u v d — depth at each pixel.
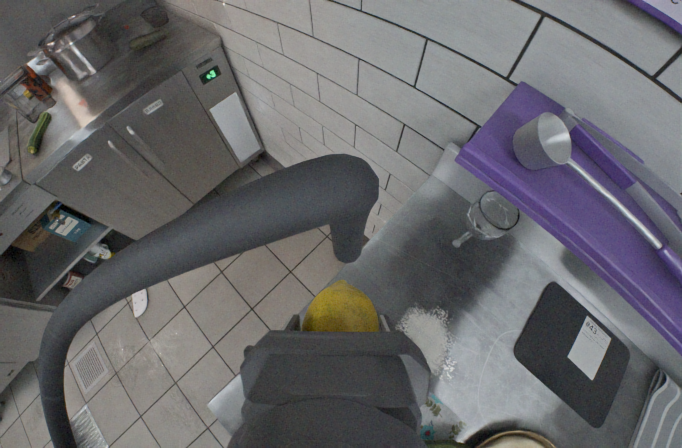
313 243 1.446
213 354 1.209
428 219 0.511
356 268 0.474
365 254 0.484
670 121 0.192
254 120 1.307
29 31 0.725
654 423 0.307
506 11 0.256
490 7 0.266
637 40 0.174
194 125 1.055
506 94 0.339
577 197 0.223
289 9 0.524
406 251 0.485
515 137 0.231
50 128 0.702
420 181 0.663
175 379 1.152
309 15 0.499
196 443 1.026
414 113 0.510
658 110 0.197
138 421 1.055
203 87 0.970
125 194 0.991
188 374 1.165
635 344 0.379
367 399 0.098
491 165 0.224
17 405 1.024
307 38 0.563
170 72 0.808
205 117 1.072
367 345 0.141
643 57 0.179
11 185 0.603
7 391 1.052
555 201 0.222
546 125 0.225
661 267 0.188
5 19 0.624
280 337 0.151
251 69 0.896
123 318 1.279
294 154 1.234
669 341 0.165
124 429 1.032
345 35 0.478
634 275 0.174
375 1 0.374
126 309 1.301
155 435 1.031
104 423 1.036
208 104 1.045
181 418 1.073
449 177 0.518
